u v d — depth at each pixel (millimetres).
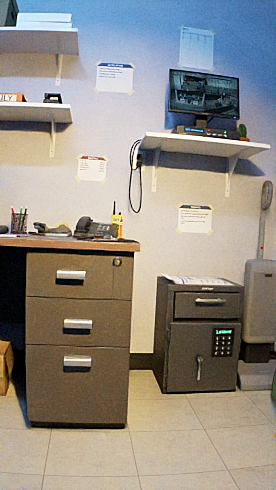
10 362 1773
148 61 2116
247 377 1957
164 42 2123
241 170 2227
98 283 1403
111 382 1428
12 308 1961
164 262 2188
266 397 1846
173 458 1291
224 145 1912
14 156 2038
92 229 1859
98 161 2106
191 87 1950
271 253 2280
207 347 1860
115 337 1421
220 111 1969
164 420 1588
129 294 1421
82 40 2055
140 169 2045
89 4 2046
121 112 2110
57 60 2041
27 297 1368
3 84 2005
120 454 1301
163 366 1867
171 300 1851
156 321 2122
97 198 2116
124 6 2077
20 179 2050
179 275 2205
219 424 1562
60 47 1945
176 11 2123
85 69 2067
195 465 1247
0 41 1844
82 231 1799
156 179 2158
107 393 1428
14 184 2046
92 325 1407
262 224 2175
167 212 2176
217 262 2233
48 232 1757
